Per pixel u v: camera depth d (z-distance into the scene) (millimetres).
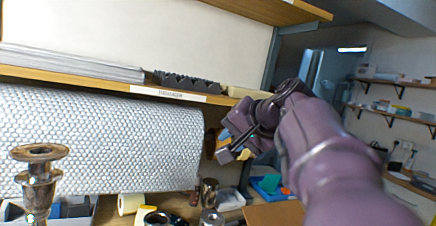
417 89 2160
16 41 554
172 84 548
